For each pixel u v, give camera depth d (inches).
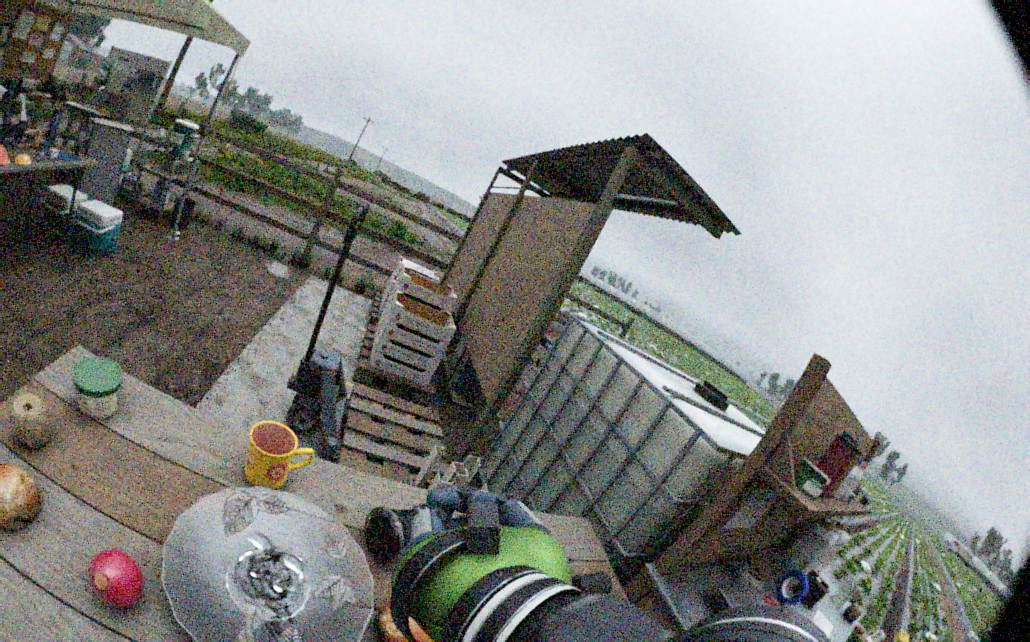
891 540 171.33
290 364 89.14
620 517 36.38
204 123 98.13
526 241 95.40
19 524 7.28
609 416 44.74
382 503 26.75
